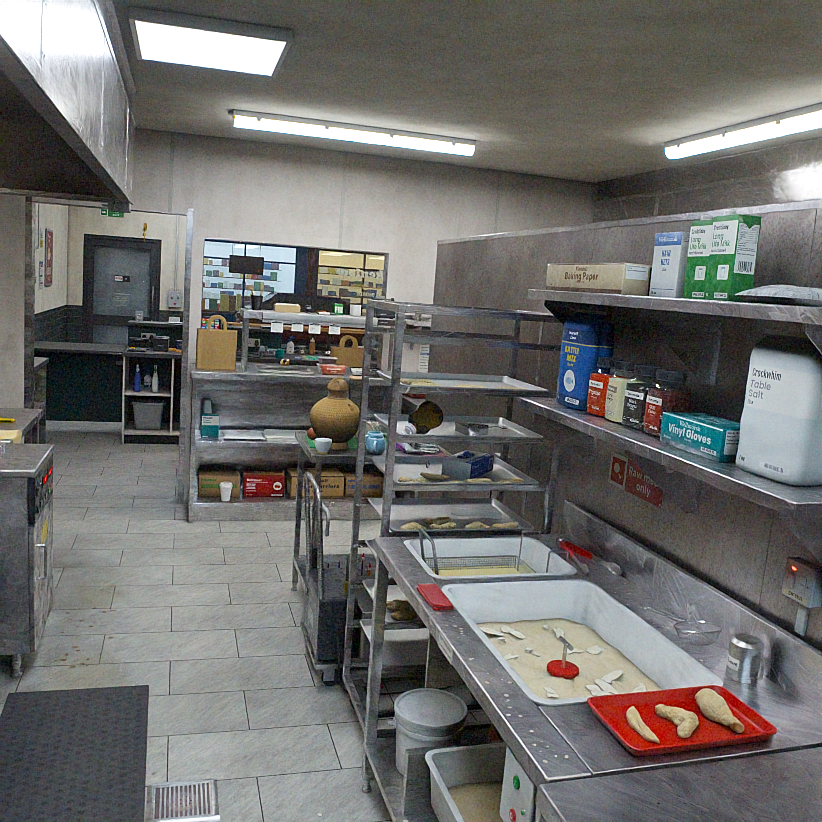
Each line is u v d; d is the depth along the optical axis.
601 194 6.248
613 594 2.215
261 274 11.123
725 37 2.687
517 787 1.447
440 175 5.981
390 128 4.772
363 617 3.327
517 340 3.125
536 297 2.484
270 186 5.656
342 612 3.314
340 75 3.617
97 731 2.882
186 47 3.172
